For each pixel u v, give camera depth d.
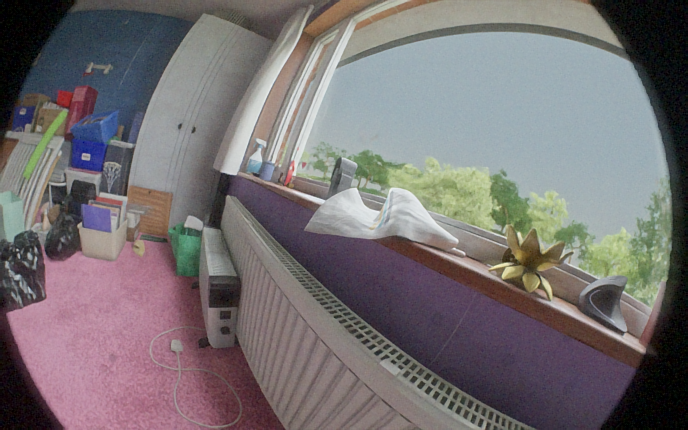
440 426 0.104
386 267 0.316
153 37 0.776
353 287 0.362
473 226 0.323
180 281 0.890
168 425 0.184
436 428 0.105
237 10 0.958
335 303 0.315
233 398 0.414
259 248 0.488
